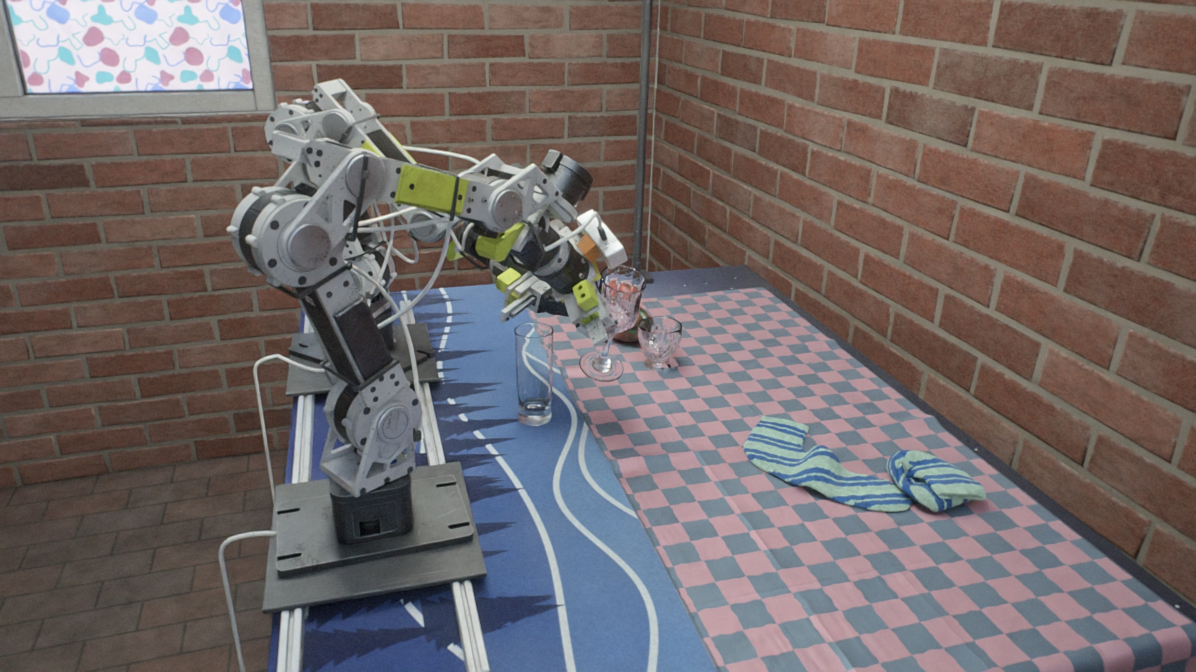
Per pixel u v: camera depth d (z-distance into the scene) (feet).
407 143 7.679
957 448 4.017
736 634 2.875
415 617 2.918
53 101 6.811
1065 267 3.849
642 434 4.070
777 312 5.526
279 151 2.578
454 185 2.896
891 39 4.830
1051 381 3.981
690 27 7.320
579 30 7.771
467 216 2.997
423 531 3.161
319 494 3.418
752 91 6.405
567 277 3.443
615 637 2.853
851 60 5.201
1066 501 3.968
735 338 5.130
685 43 7.449
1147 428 3.529
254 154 7.318
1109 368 3.683
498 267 4.017
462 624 2.800
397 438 3.019
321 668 2.701
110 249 7.247
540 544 3.295
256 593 6.539
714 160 7.143
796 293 6.104
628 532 3.377
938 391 4.743
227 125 7.165
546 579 3.111
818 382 4.617
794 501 3.592
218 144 7.190
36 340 7.338
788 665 2.753
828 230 5.636
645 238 8.786
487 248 3.236
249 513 7.464
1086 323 3.763
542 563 3.192
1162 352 3.429
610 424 4.150
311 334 4.841
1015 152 4.044
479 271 8.364
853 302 5.443
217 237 7.485
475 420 4.162
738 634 2.875
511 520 3.431
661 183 8.328
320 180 2.755
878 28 4.916
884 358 5.189
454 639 2.828
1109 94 3.533
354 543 3.080
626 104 8.171
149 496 7.662
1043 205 3.916
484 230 3.117
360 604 2.970
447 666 2.720
